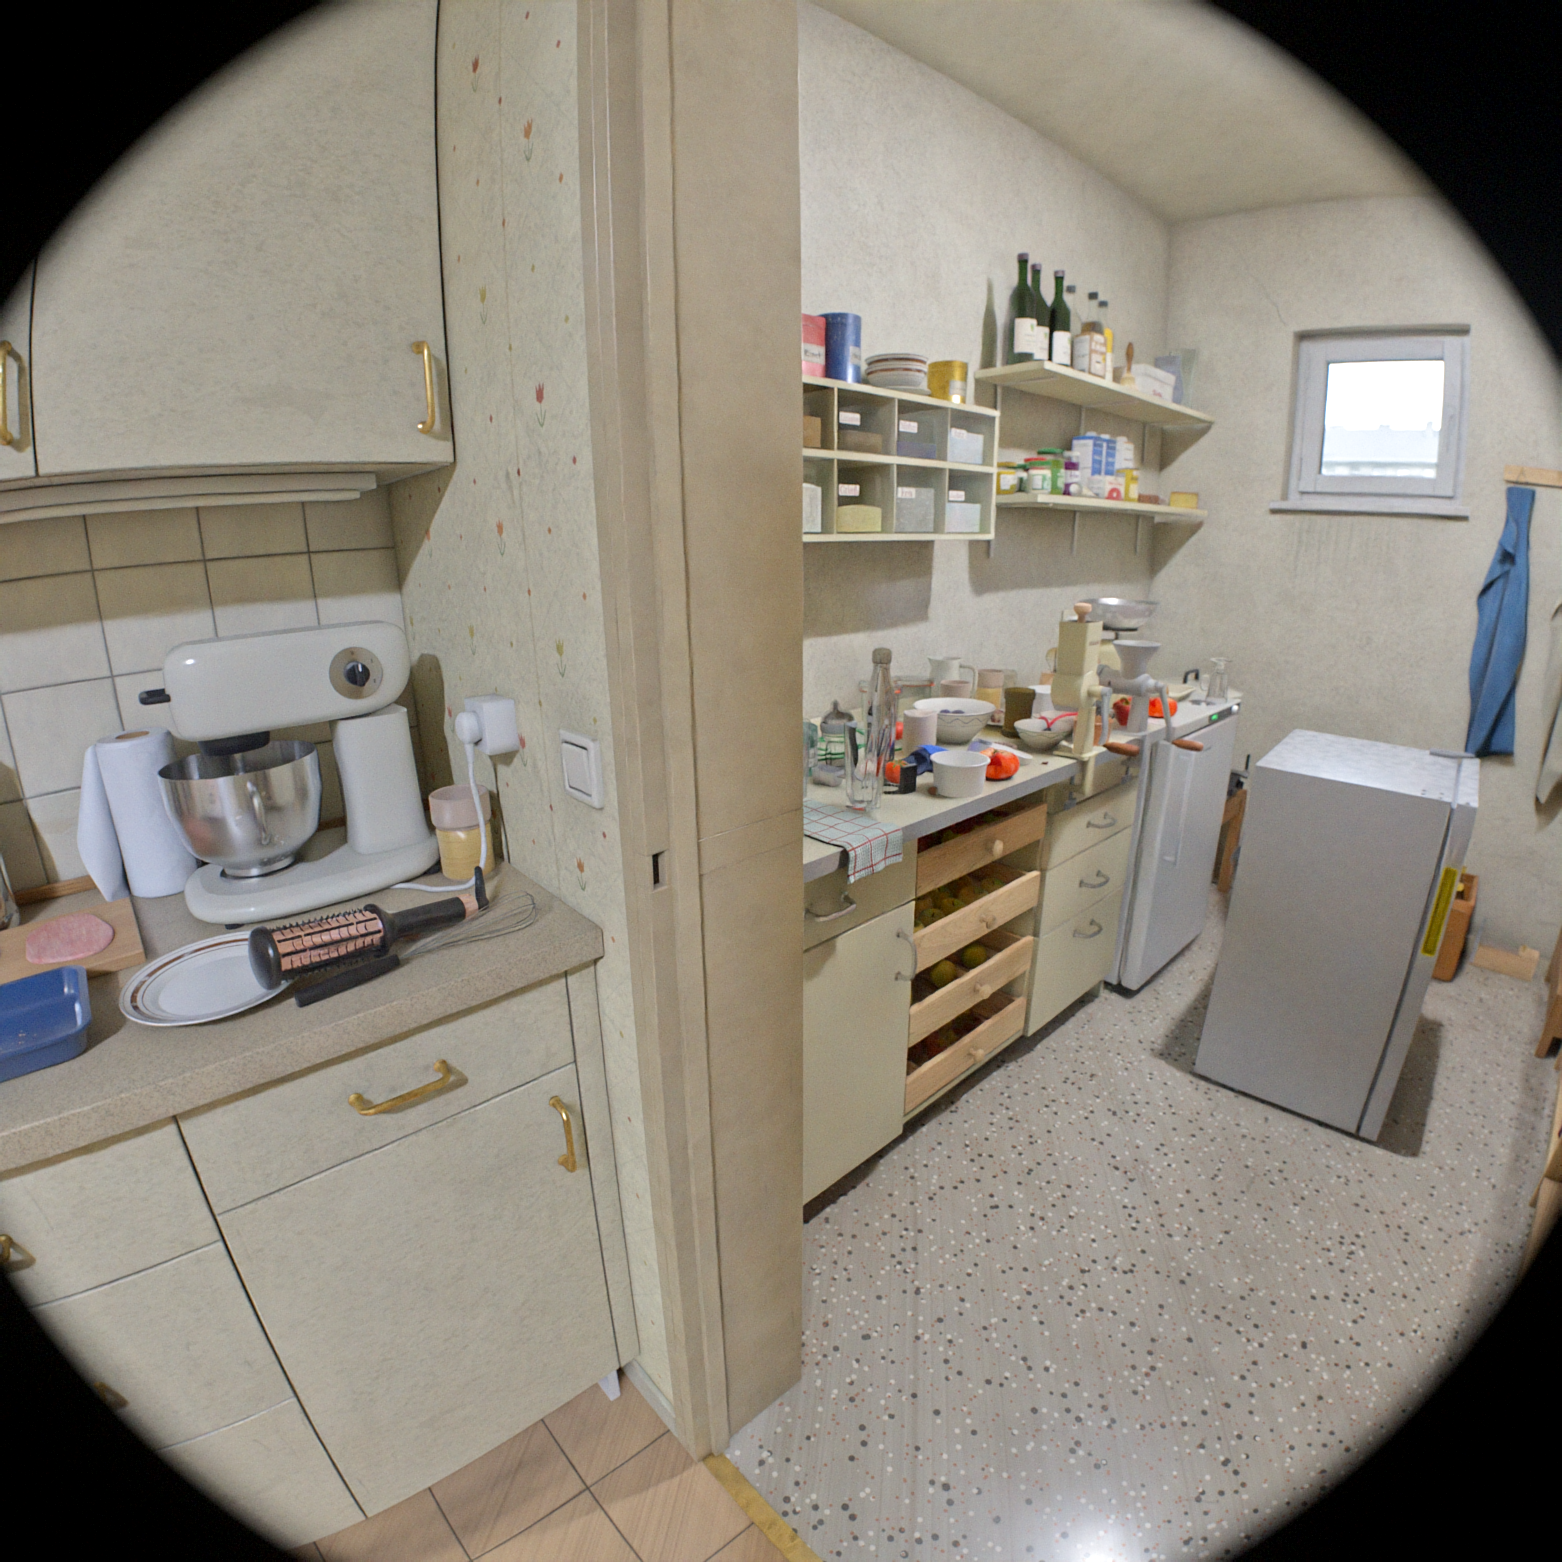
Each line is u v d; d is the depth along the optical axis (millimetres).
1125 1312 1333
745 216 700
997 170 1992
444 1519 997
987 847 1671
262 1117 737
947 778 1502
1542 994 2165
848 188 1678
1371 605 2513
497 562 946
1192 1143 1738
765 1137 1023
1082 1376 1220
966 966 1926
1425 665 2422
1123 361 2626
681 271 672
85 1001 701
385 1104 790
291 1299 790
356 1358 857
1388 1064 1613
